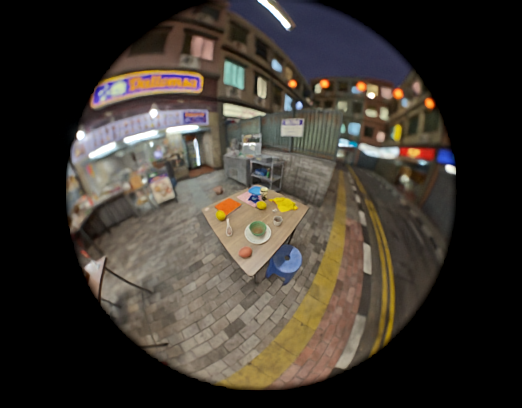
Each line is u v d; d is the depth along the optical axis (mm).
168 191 1826
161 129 2075
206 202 2127
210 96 2813
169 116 2051
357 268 756
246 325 421
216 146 4125
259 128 2471
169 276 660
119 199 893
